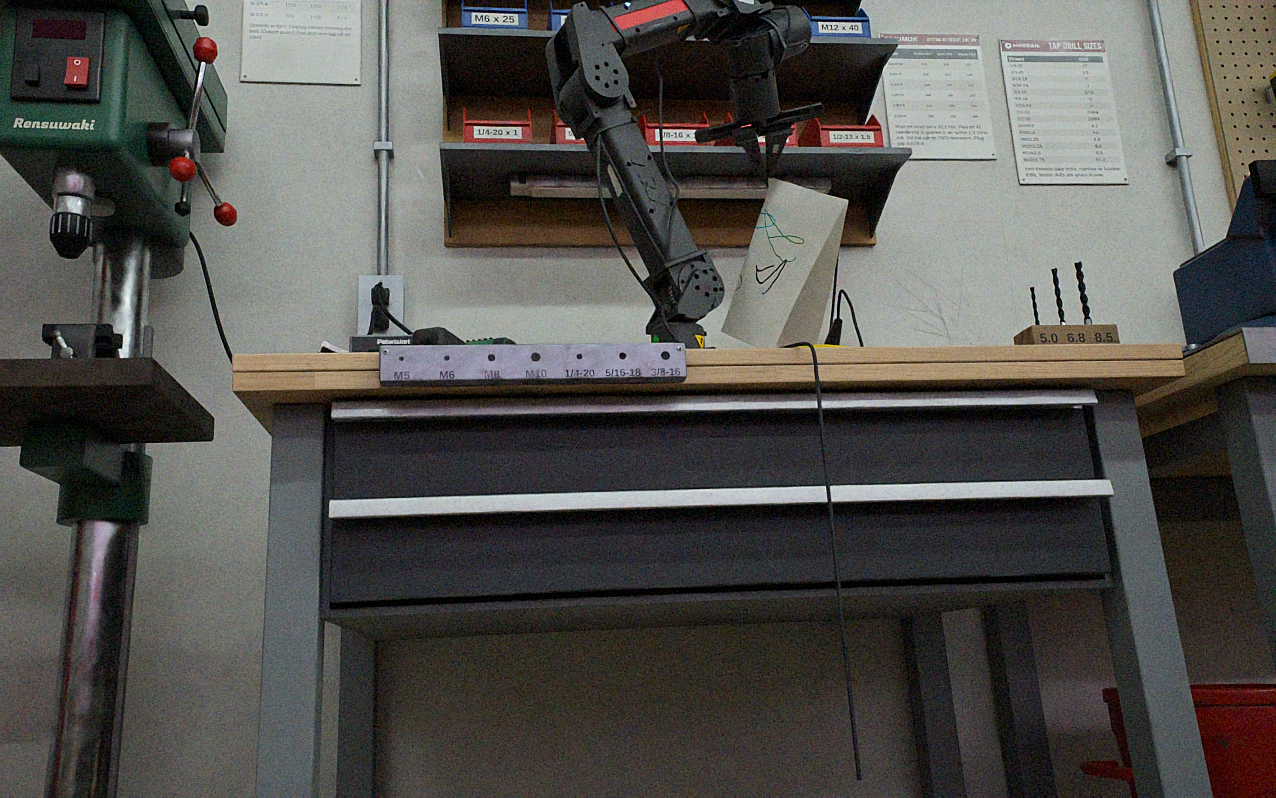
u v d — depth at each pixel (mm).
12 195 1794
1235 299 1260
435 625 1306
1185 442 1284
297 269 1818
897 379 1136
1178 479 1843
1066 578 1252
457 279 1847
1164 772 1109
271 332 1784
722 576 1108
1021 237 1999
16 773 1572
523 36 1760
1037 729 1695
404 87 1931
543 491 1109
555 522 1102
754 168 1807
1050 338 1233
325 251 1833
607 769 1666
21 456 1322
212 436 1481
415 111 1922
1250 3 2167
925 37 2084
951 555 1143
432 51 1957
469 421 1119
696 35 1410
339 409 1078
